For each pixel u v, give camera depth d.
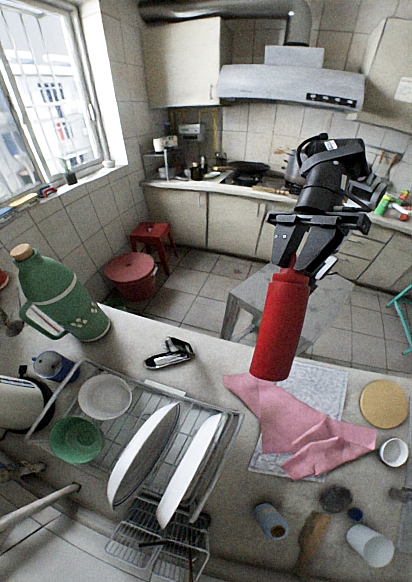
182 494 0.148
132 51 0.726
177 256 1.979
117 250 1.606
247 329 1.293
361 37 0.514
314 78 0.671
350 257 1.458
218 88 0.838
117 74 0.772
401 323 1.381
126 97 0.940
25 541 0.123
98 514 0.240
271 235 1.582
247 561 0.173
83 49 0.596
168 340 0.437
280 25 0.593
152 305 1.608
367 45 0.527
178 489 0.156
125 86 0.876
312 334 0.547
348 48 0.594
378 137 1.008
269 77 0.737
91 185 1.105
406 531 0.162
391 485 0.243
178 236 1.932
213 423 0.251
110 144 1.184
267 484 0.297
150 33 0.654
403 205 1.322
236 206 1.472
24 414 0.335
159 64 0.838
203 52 0.726
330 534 0.193
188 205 1.601
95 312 0.509
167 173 1.422
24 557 0.099
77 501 0.259
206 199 1.502
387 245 1.235
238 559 0.177
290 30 0.540
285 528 0.178
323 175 0.223
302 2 0.397
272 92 0.779
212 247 1.911
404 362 1.144
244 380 0.481
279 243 0.280
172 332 0.587
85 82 0.779
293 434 0.370
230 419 0.381
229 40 0.714
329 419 0.386
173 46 0.717
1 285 0.705
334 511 0.216
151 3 0.499
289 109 1.095
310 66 0.659
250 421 0.408
